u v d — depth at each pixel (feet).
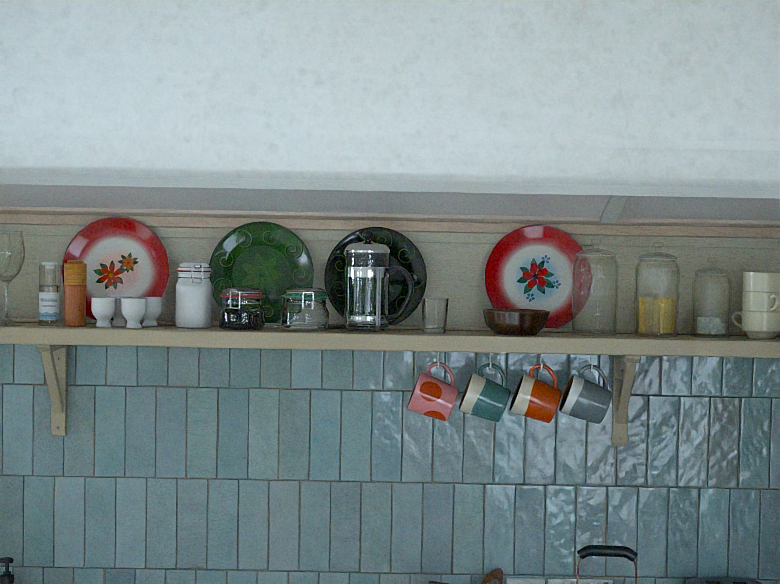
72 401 11.281
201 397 11.285
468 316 11.286
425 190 1.996
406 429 11.301
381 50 1.654
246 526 11.324
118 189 10.669
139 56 1.653
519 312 10.572
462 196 10.692
